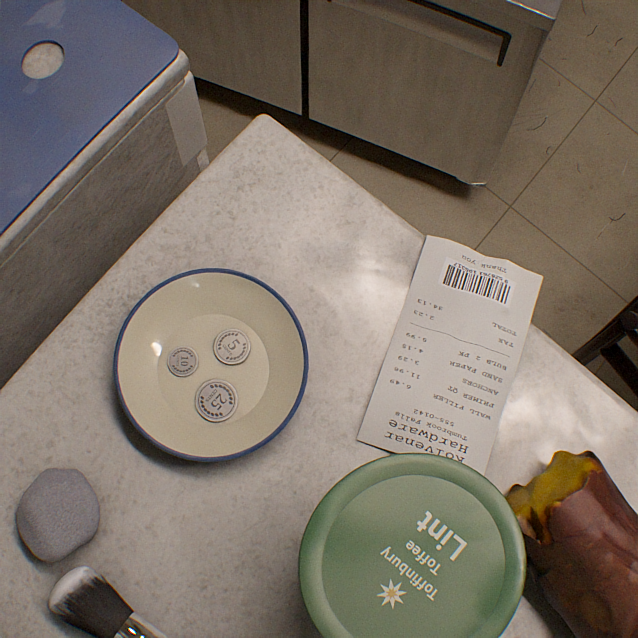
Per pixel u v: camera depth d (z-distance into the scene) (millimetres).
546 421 516
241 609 486
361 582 376
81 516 477
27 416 517
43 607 485
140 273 542
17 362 683
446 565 378
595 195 1633
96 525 483
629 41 1735
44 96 574
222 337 523
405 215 1619
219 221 552
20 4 597
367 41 1264
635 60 1722
